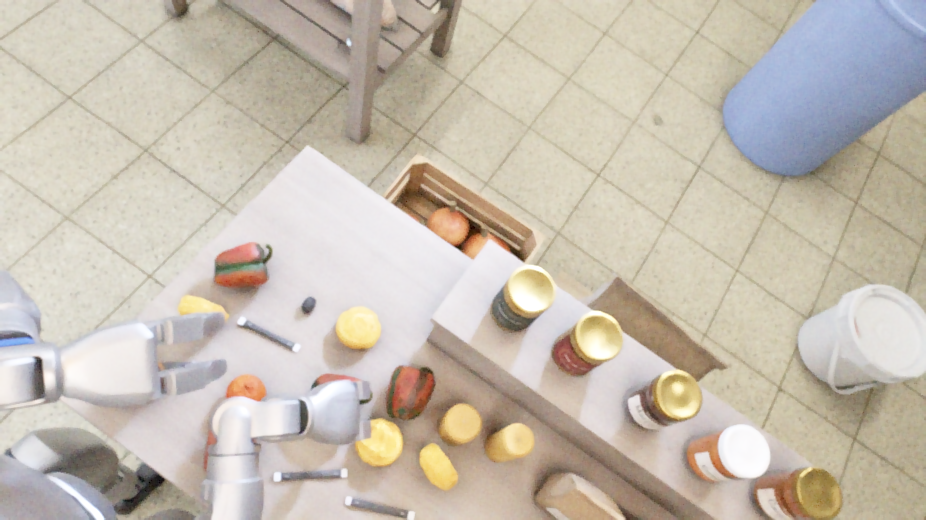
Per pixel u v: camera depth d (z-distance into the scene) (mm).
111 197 1861
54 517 688
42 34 2006
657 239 2206
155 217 1867
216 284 1075
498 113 2261
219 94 2058
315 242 1139
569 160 2250
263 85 2104
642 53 2512
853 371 1987
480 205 1822
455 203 1805
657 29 2578
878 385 2086
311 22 1921
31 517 646
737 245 2267
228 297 1071
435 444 1054
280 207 1149
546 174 2208
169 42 2089
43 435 1008
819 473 901
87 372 609
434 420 1068
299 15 1920
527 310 903
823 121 2127
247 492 726
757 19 2725
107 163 1896
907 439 2123
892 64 1859
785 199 2391
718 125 2457
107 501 966
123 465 1358
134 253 1816
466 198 1833
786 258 2292
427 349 1110
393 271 1149
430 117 2194
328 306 1101
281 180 1169
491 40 2376
